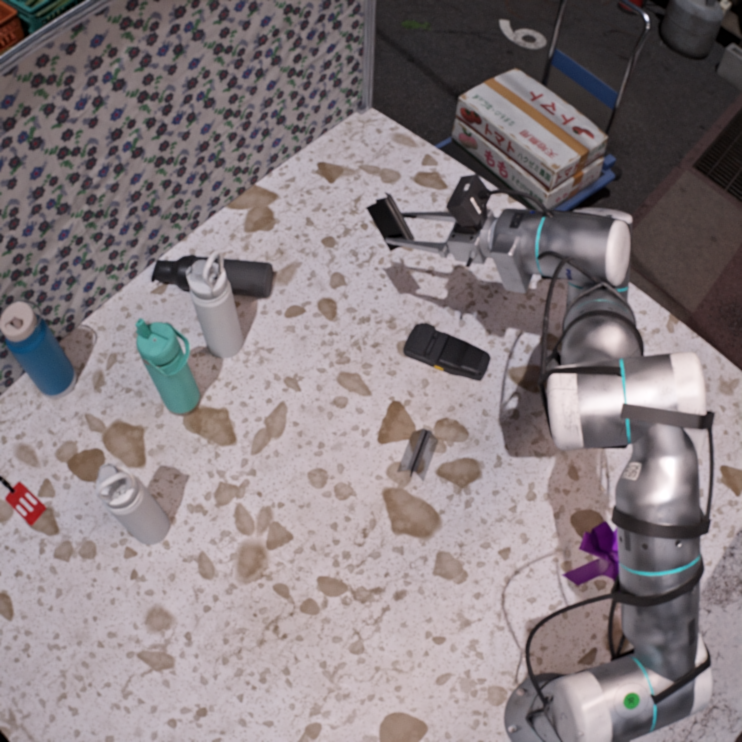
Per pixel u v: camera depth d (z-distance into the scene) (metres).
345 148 1.770
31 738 1.132
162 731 1.165
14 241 1.219
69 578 1.285
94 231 1.383
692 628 0.817
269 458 1.408
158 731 1.164
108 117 1.209
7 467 1.379
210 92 1.376
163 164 1.416
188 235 1.641
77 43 1.031
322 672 1.229
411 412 1.458
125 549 1.317
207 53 1.290
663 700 0.817
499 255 1.080
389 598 1.293
